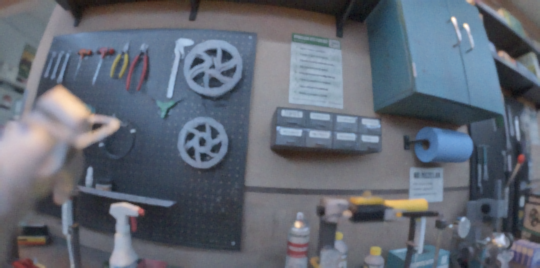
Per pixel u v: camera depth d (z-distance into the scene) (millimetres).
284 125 611
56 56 659
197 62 731
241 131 716
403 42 616
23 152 95
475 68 626
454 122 823
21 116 614
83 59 676
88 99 660
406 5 615
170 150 678
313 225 719
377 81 782
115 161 646
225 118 716
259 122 748
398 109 739
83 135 162
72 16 711
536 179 947
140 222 629
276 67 785
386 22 709
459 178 828
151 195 648
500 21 785
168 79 710
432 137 683
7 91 1582
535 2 1084
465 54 628
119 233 425
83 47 682
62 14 705
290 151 747
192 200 664
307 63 799
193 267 648
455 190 816
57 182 197
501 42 945
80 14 704
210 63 718
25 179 93
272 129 698
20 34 1618
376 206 351
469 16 678
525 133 948
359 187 759
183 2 782
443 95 577
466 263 541
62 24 699
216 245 652
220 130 689
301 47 806
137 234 621
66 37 676
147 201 576
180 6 778
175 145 682
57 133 132
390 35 688
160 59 716
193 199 665
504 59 724
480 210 689
